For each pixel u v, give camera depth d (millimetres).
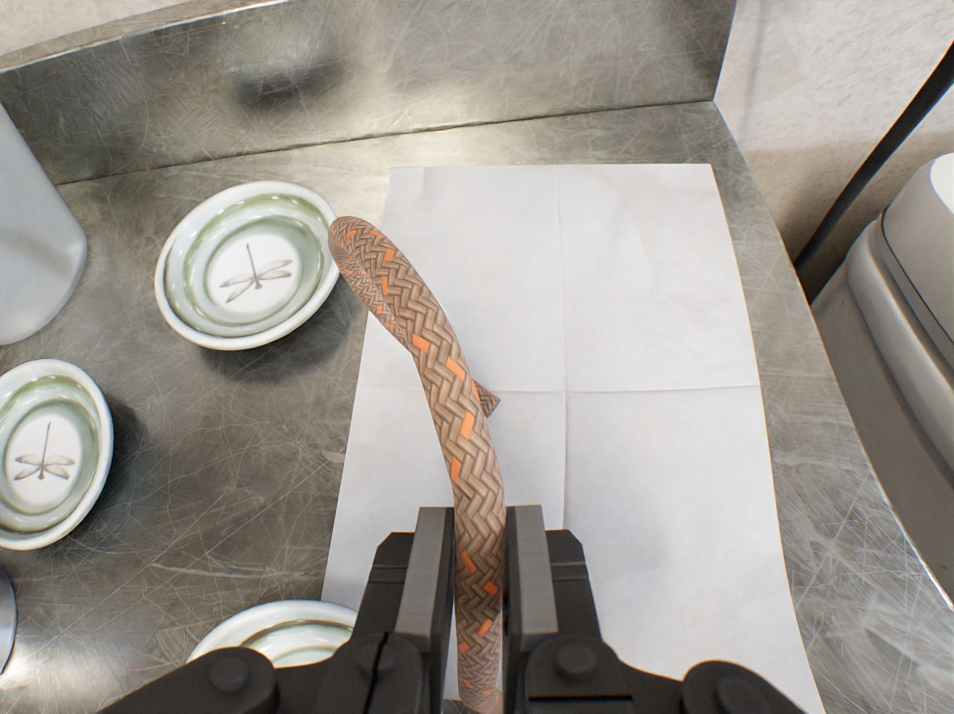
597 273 259
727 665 52
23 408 265
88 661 190
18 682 187
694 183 277
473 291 269
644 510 190
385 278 123
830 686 139
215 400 261
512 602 72
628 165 294
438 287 274
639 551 181
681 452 200
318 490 226
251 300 282
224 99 328
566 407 225
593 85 310
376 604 80
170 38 295
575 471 207
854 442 179
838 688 139
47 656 193
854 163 386
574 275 262
